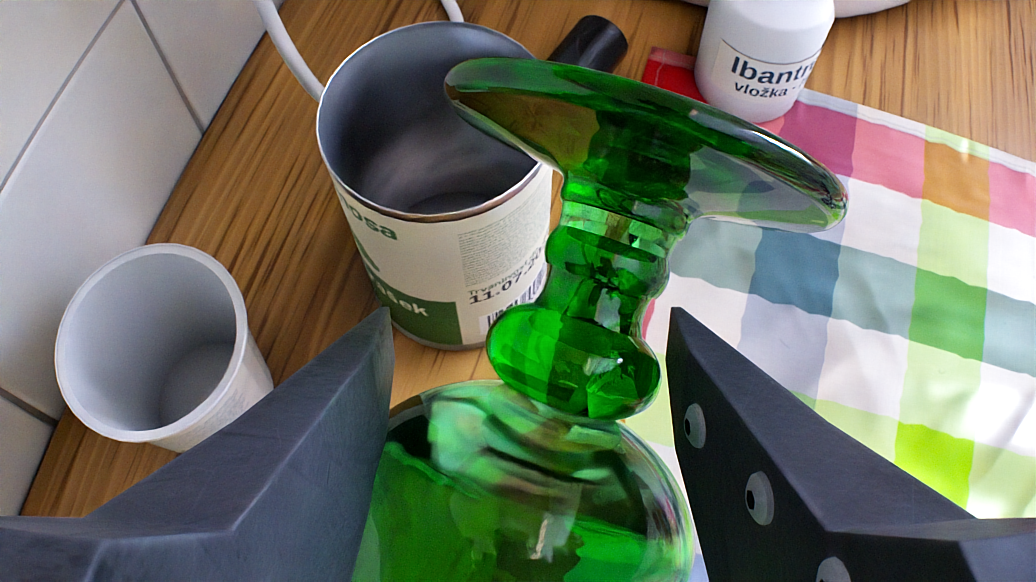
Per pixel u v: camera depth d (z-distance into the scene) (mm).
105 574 52
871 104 378
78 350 261
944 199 354
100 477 303
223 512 75
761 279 338
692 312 331
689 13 400
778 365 322
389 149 306
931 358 322
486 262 262
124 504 75
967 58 392
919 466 303
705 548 108
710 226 348
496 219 241
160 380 315
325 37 394
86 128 287
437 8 402
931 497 75
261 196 356
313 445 92
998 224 349
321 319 331
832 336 327
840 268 339
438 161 330
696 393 108
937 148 366
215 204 355
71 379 251
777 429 89
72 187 289
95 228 311
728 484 98
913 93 381
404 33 259
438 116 303
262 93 380
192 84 352
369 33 395
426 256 252
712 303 333
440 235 239
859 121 372
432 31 261
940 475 301
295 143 368
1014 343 324
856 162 362
